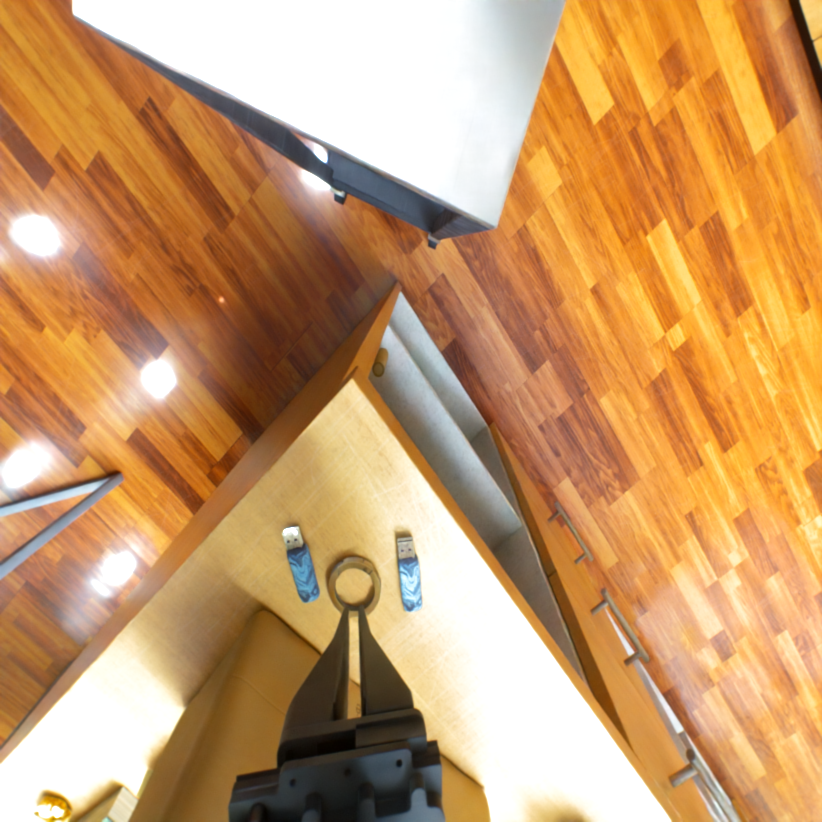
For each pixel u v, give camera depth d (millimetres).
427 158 267
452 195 273
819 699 1579
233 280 1127
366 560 293
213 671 321
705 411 1248
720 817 986
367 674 181
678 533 1366
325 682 177
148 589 393
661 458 1290
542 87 1008
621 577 1413
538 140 1040
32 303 1138
